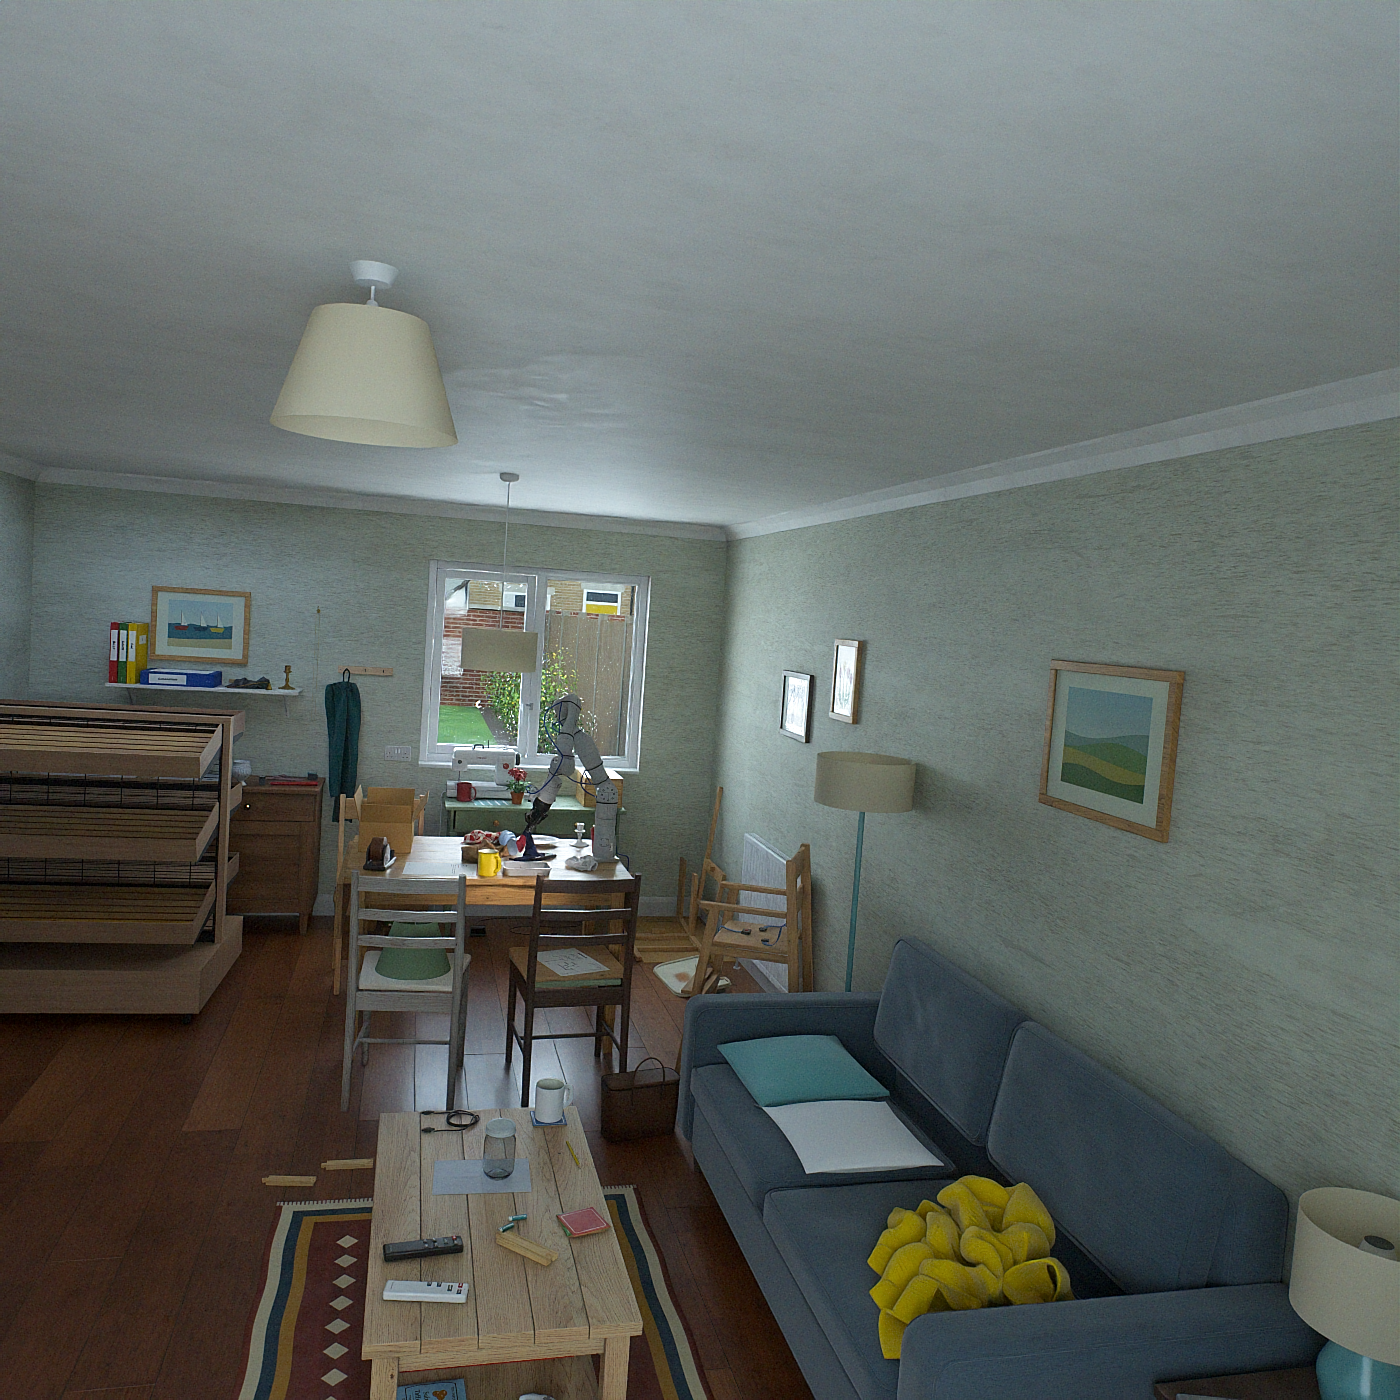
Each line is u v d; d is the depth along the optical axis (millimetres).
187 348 2647
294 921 6259
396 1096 4153
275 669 6257
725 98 1188
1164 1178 2322
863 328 2058
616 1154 3825
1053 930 3197
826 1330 2376
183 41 1146
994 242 1564
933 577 4060
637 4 1017
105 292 2179
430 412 1839
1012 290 1774
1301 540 2371
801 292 1862
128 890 4895
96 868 5172
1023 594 3450
